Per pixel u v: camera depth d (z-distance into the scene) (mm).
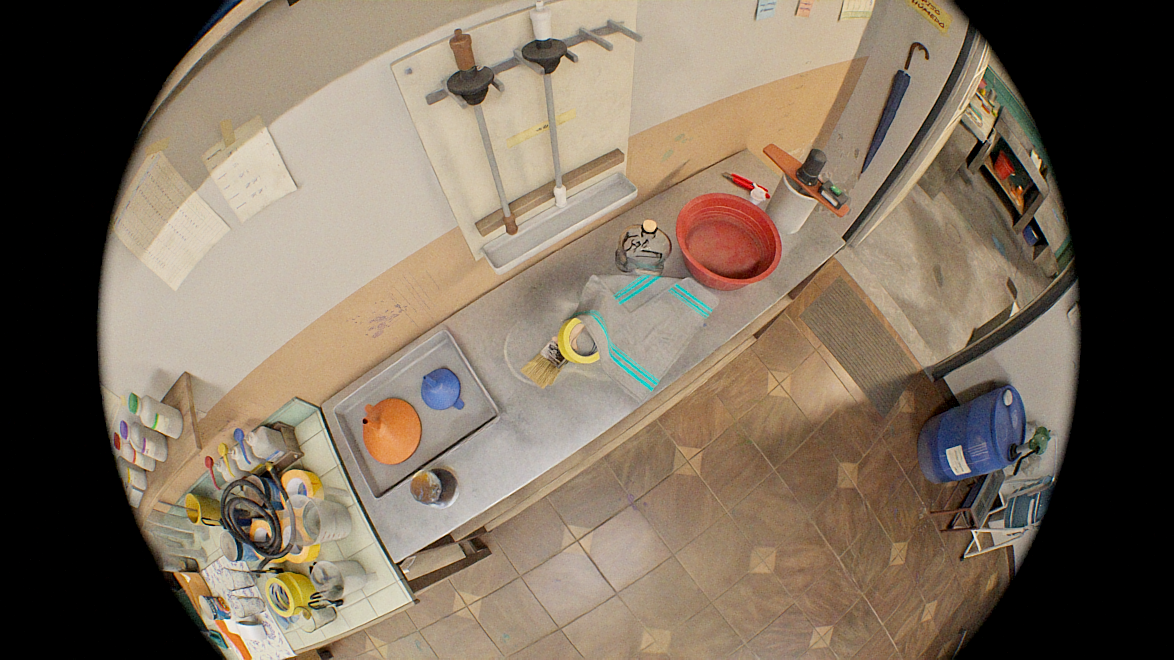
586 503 1637
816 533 1535
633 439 1738
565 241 1091
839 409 1753
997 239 2195
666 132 946
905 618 1276
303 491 844
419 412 917
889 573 1407
